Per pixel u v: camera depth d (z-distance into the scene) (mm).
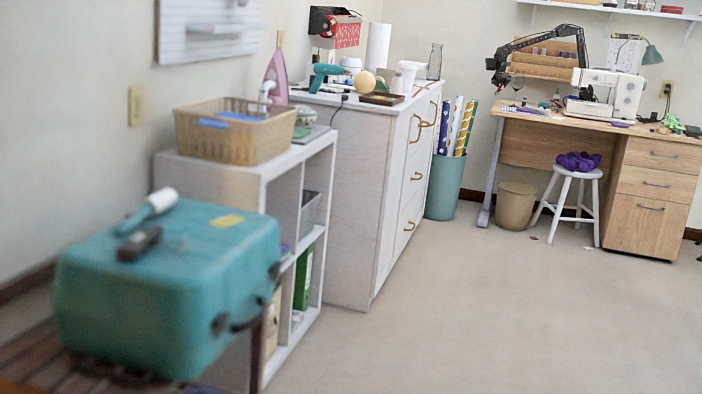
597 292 3284
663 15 3777
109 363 1360
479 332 2748
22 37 1379
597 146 4113
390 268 3083
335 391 2233
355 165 2649
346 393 2229
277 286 2314
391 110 2538
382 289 3055
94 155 1686
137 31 1771
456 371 2436
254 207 1875
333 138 2491
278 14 2703
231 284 1390
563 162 3875
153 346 1284
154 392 1281
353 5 3752
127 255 1299
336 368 2371
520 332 2787
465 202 4559
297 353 2441
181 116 1886
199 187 1908
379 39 3519
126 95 1775
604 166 4133
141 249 1326
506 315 2929
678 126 3650
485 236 3919
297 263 2599
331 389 2242
